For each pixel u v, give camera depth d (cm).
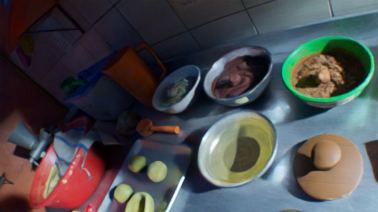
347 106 31.6
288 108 39.6
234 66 54.1
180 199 40.8
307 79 36.9
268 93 45.4
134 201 43.8
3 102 162.1
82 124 75.1
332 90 32.7
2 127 160.0
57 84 158.6
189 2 52.6
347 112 31.0
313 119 34.6
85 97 71.2
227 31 56.2
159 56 77.5
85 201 58.8
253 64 49.2
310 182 26.9
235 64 54.2
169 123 60.5
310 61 39.7
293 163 30.7
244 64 51.7
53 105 202.7
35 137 99.6
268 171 33.9
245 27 52.7
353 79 29.8
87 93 65.7
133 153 59.7
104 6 65.0
